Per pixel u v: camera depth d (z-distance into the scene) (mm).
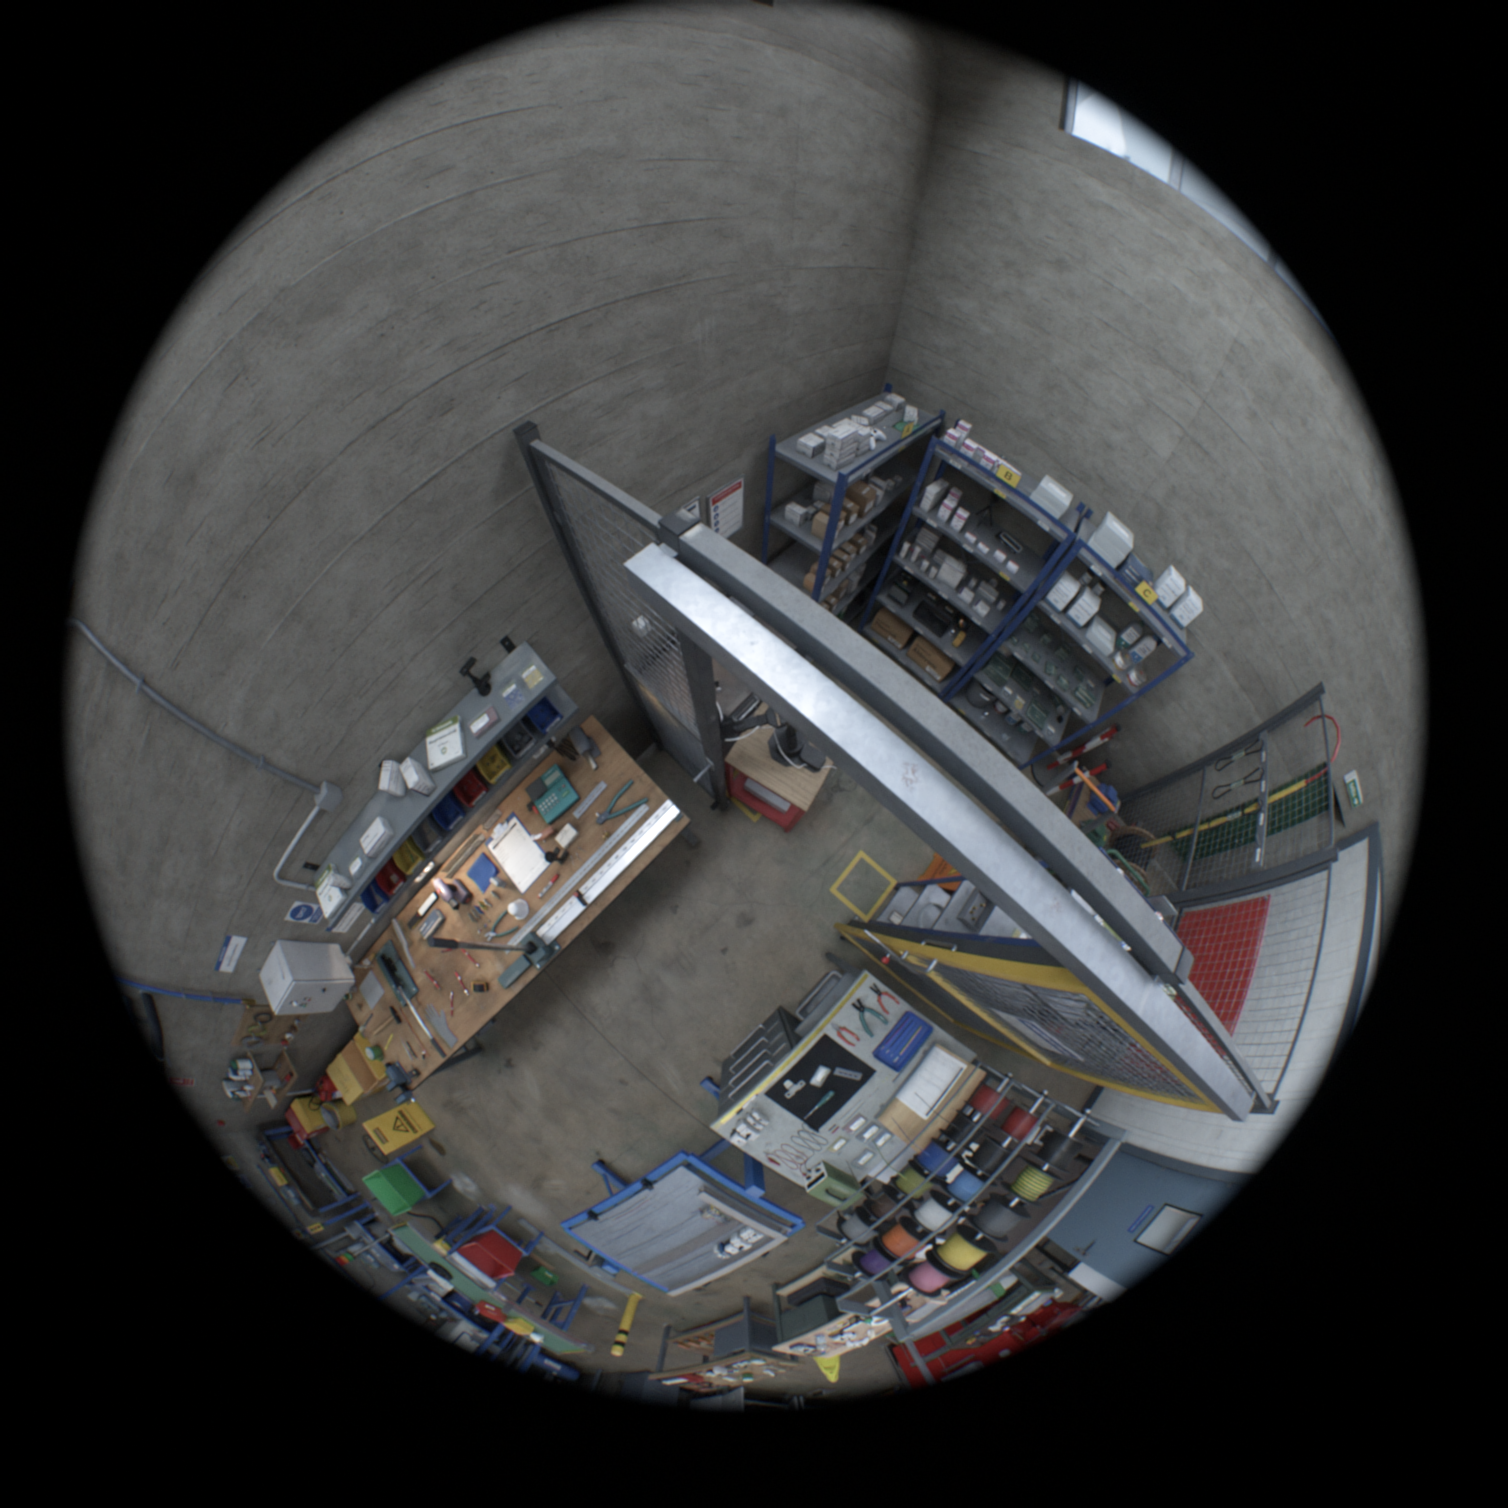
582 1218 877
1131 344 824
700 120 346
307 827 858
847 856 2592
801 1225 926
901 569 2922
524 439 810
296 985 740
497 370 682
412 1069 1132
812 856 2593
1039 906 432
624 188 471
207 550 289
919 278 1335
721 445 1493
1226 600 1130
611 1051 2001
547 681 1300
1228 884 942
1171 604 1360
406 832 1052
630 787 1862
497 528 1003
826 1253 1183
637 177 457
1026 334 1207
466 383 645
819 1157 1137
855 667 531
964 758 480
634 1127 1755
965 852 468
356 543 662
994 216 786
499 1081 1792
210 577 322
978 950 970
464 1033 1293
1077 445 1430
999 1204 419
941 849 507
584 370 860
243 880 604
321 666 727
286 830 771
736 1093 1406
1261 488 645
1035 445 1623
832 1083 1317
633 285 743
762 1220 931
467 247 381
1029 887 444
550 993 2140
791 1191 1531
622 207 520
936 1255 355
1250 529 814
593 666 1813
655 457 1293
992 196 692
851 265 1128
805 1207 1451
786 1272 1080
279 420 317
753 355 1241
